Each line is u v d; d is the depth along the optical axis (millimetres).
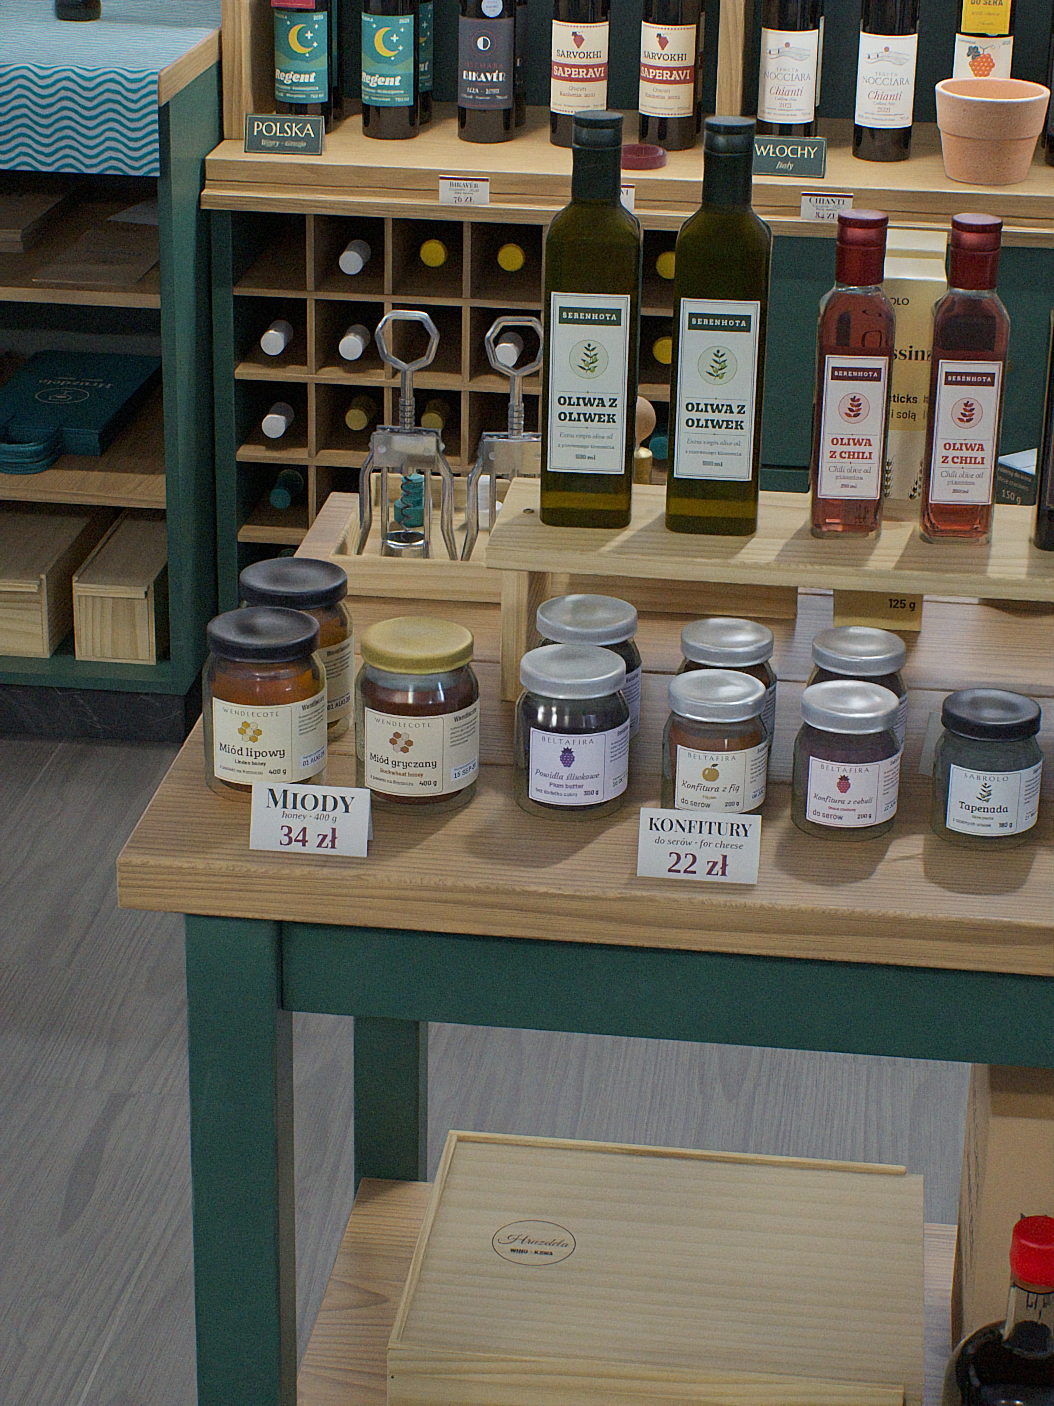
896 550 1943
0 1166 2945
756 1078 3136
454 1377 2090
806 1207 2274
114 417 3969
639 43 4046
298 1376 2251
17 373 4135
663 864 1733
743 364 1915
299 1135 3010
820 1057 3181
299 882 1735
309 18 3810
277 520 4011
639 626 2115
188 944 1796
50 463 3857
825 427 1929
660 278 3912
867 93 3763
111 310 4281
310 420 3884
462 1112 3059
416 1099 2488
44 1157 2962
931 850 1775
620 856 1759
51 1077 3110
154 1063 3142
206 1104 1836
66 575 3977
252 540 3955
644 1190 2293
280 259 3969
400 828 1790
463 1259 2199
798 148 3693
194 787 1841
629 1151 2344
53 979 3313
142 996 3280
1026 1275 1950
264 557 4148
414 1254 2197
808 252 3693
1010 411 3738
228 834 1778
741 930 1712
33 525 4068
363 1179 2514
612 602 1897
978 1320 2072
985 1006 1765
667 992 1787
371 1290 2360
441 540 2262
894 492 2079
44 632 3906
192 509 3829
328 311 3928
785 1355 2093
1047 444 1919
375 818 1803
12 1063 3136
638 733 1934
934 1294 2369
